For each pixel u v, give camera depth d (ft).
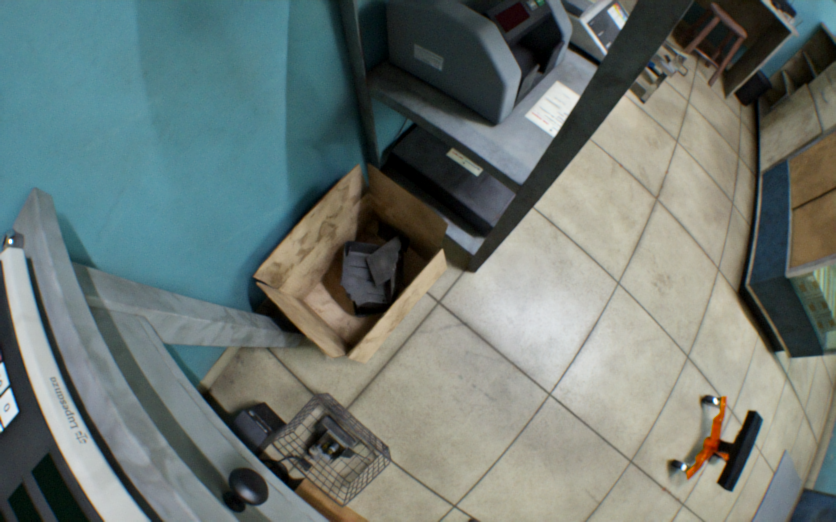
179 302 1.244
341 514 2.400
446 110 1.642
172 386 0.785
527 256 3.146
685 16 4.138
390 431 2.776
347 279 2.776
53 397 0.297
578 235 3.197
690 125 3.663
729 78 3.953
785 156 2.518
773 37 2.236
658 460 2.584
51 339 0.398
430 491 2.630
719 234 3.215
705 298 3.011
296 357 2.935
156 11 0.601
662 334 2.929
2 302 0.299
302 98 1.540
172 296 1.223
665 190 3.350
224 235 1.775
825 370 2.559
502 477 2.648
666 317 2.973
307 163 2.018
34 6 0.235
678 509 2.382
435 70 1.522
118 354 0.659
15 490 0.164
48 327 0.404
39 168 0.559
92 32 0.463
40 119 0.476
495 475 2.656
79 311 0.454
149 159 1.000
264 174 1.734
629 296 3.038
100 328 0.655
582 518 2.483
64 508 0.206
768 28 2.415
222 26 0.858
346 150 2.298
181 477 0.392
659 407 2.737
